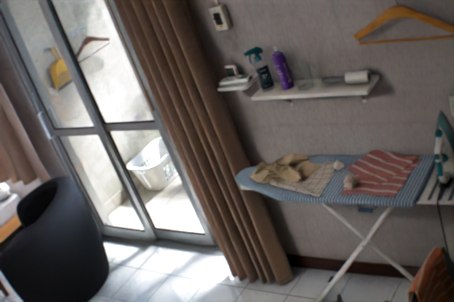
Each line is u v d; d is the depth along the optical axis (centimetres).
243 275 346.7
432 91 237.9
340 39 248.7
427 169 236.4
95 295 387.1
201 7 278.9
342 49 251.0
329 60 257.7
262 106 293.2
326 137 282.4
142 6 272.7
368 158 259.6
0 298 421.8
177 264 388.7
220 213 321.3
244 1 264.1
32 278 354.6
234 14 271.1
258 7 261.9
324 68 261.4
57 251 356.9
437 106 240.4
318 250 329.2
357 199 236.3
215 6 271.5
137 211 409.4
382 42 230.0
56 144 420.5
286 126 292.1
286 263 329.2
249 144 312.4
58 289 363.5
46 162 438.1
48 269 355.8
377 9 231.3
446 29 211.2
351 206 297.9
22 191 489.4
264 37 269.5
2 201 480.7
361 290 308.0
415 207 275.9
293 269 344.2
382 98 253.5
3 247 496.0
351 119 268.8
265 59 276.2
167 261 395.6
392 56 239.5
